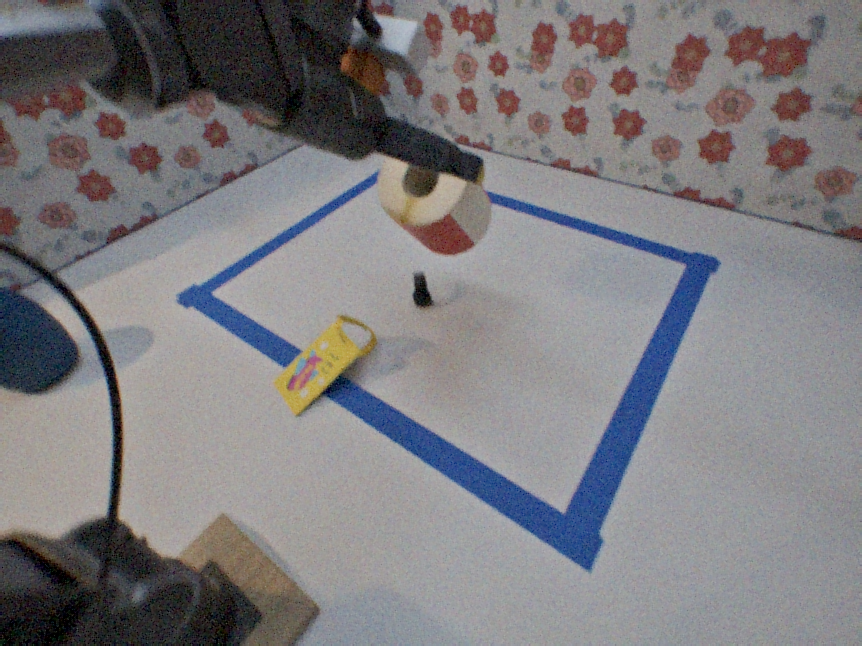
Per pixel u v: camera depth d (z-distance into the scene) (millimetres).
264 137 1011
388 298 681
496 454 488
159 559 290
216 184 962
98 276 768
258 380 583
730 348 572
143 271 770
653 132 786
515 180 913
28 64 161
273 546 435
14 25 156
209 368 603
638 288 662
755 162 723
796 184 709
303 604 384
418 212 445
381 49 309
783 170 708
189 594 292
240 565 410
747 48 644
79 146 744
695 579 393
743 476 454
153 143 832
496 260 730
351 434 517
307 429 526
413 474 478
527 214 821
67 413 564
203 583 340
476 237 515
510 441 498
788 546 406
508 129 951
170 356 623
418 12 910
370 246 780
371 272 729
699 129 742
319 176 980
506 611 385
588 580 397
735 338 583
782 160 701
